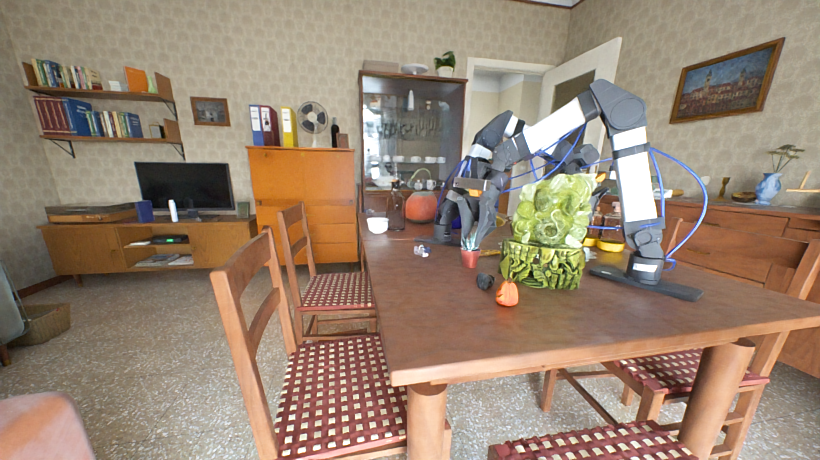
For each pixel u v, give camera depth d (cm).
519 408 124.8
